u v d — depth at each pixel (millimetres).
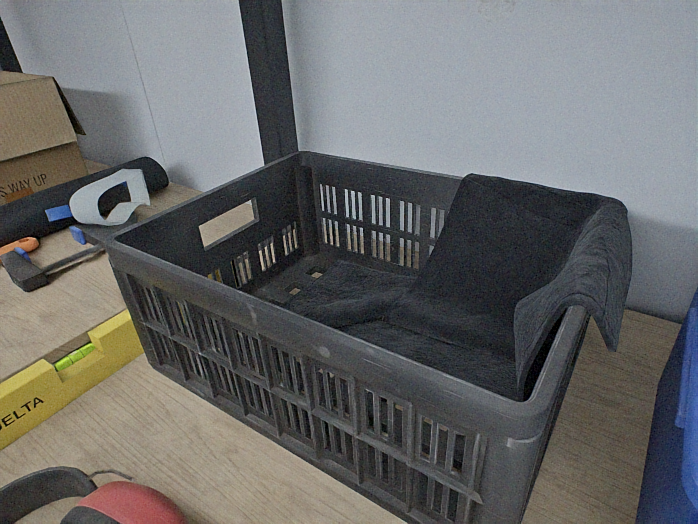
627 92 493
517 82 552
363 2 617
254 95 697
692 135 477
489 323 490
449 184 512
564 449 400
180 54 875
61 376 472
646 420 421
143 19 890
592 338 519
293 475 392
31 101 851
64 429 448
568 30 498
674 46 453
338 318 524
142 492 304
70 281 686
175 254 488
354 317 526
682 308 562
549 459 393
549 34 510
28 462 418
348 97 701
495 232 493
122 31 943
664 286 562
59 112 891
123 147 1158
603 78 499
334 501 371
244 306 327
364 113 697
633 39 469
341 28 654
